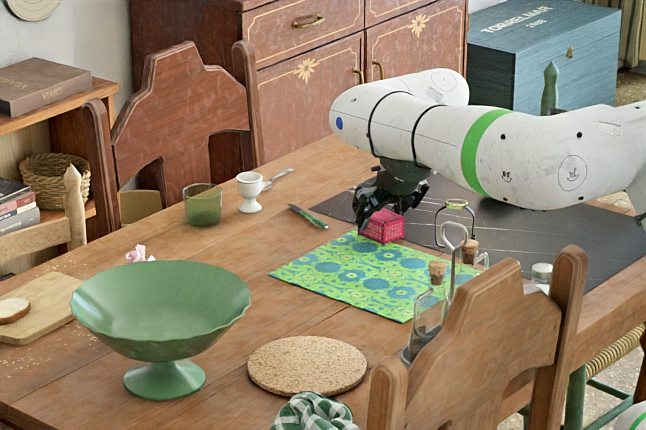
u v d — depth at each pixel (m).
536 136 2.162
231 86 3.219
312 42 4.242
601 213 2.918
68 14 4.151
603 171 2.180
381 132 2.460
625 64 5.988
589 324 2.536
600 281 2.668
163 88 3.072
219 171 4.245
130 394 2.391
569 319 2.331
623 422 2.090
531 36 5.111
